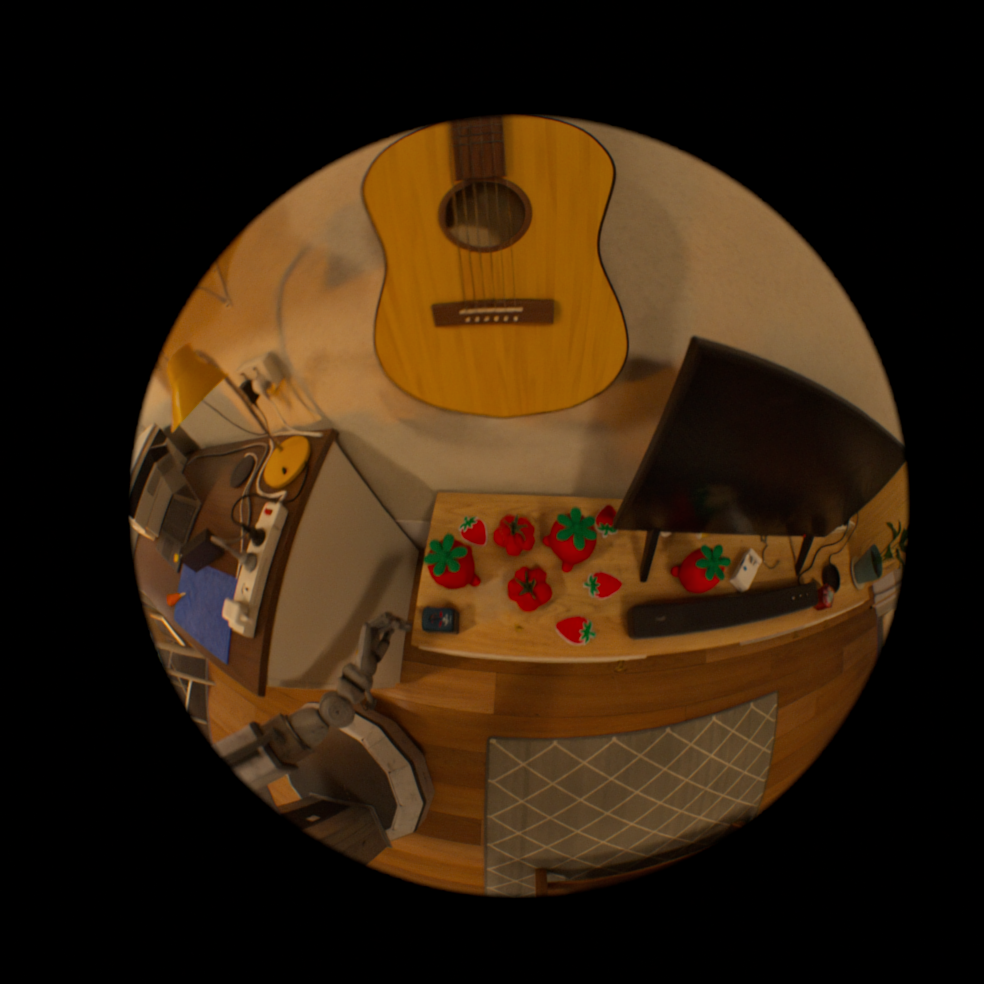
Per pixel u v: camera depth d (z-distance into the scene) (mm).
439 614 578
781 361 366
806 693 769
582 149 120
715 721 818
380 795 550
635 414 553
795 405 266
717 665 943
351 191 185
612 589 640
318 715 349
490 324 319
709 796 625
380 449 689
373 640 511
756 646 954
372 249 283
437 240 221
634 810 662
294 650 450
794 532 560
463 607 635
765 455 359
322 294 331
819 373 347
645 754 795
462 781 774
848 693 648
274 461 520
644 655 578
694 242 245
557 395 413
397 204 175
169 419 486
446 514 748
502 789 755
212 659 319
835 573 584
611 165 133
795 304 257
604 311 292
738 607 547
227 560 430
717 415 318
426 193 169
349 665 445
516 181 163
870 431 232
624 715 891
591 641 591
